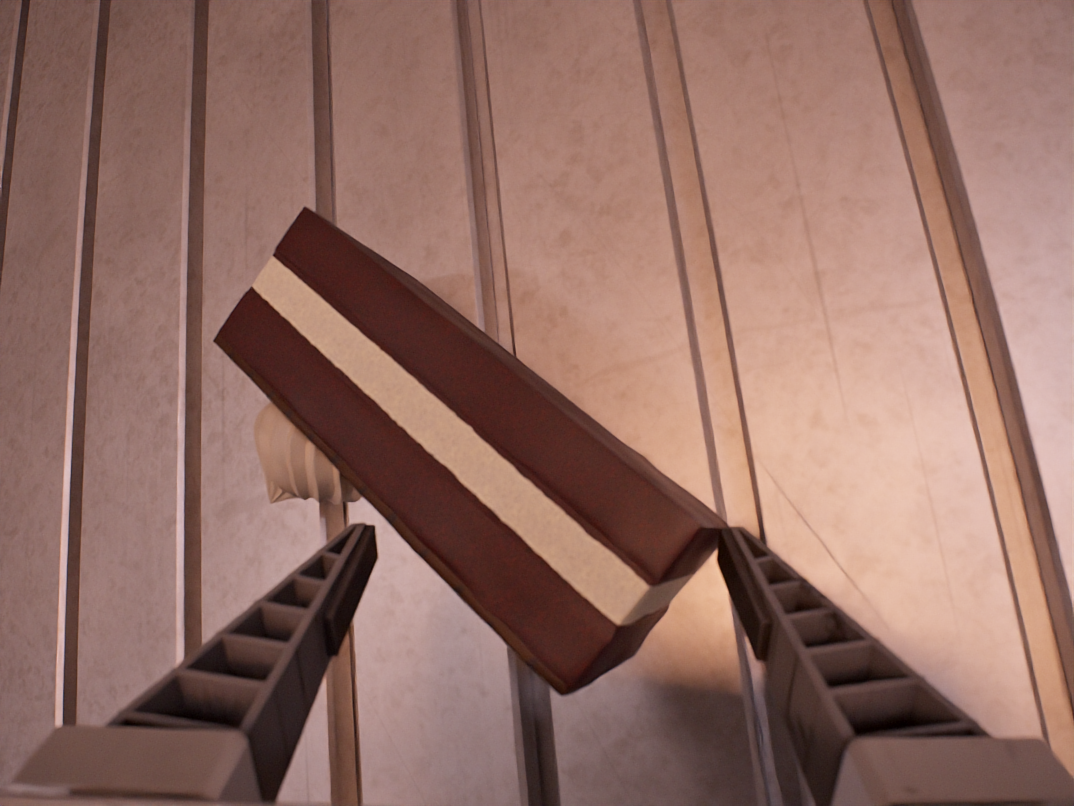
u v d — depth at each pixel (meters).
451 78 0.221
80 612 0.241
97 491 0.248
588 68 0.203
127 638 0.230
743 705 0.159
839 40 0.177
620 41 0.200
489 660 0.183
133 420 0.247
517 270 0.200
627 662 0.170
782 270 0.172
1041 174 0.155
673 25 0.196
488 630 0.184
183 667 0.101
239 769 0.083
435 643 0.189
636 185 0.191
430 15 0.229
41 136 0.299
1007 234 0.155
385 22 0.235
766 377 0.169
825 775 0.093
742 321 0.174
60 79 0.302
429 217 0.214
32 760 0.080
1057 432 0.145
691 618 0.166
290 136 0.242
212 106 0.260
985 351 0.163
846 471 0.159
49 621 0.246
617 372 0.184
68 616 0.246
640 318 0.184
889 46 0.184
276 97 0.248
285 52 0.251
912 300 0.160
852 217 0.168
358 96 0.234
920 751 0.082
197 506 0.238
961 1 0.167
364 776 0.190
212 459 0.230
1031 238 0.153
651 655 0.168
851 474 0.159
